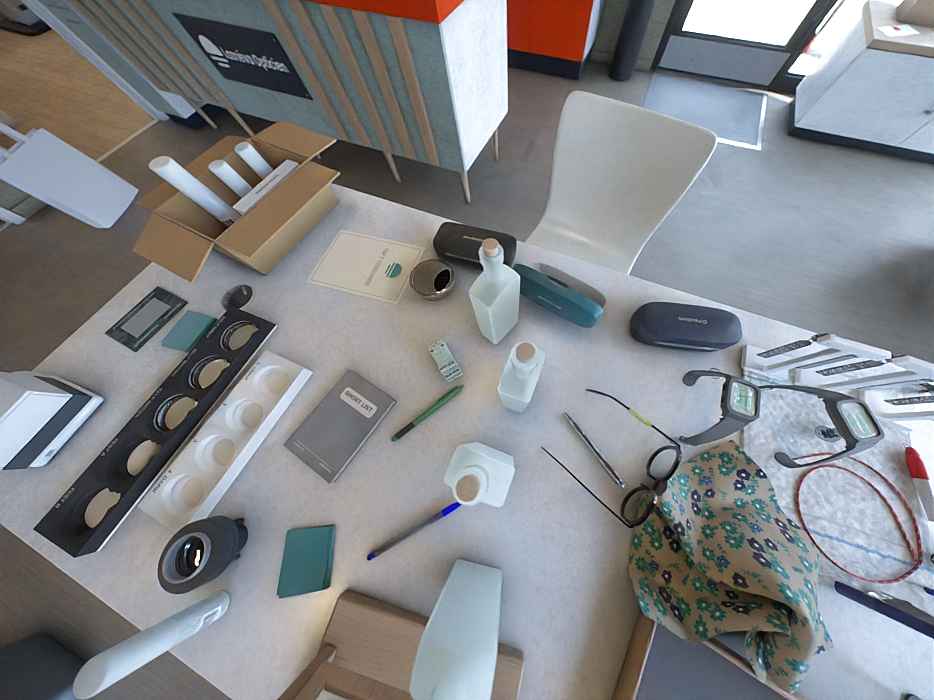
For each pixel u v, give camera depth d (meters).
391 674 0.260
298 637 0.285
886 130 1.501
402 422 0.366
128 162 1.768
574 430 0.357
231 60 1.238
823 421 0.349
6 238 1.540
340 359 0.403
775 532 0.284
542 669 0.272
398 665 0.262
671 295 0.430
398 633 0.271
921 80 1.318
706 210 1.489
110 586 0.306
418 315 0.428
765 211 1.476
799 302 1.262
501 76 1.277
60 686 0.778
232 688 0.272
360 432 0.353
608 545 0.309
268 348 0.412
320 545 0.311
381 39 0.925
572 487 0.332
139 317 0.435
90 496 0.335
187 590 0.265
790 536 0.285
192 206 0.444
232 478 0.341
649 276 1.337
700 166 0.563
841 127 1.557
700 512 0.314
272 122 1.894
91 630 0.878
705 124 1.763
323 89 1.187
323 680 0.223
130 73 1.608
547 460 0.344
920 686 0.261
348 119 1.281
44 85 2.156
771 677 0.236
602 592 0.293
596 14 1.757
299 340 0.416
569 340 0.405
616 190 0.708
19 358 1.253
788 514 0.312
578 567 0.302
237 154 0.466
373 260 0.470
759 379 0.372
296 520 0.326
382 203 0.522
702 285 1.310
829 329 1.208
